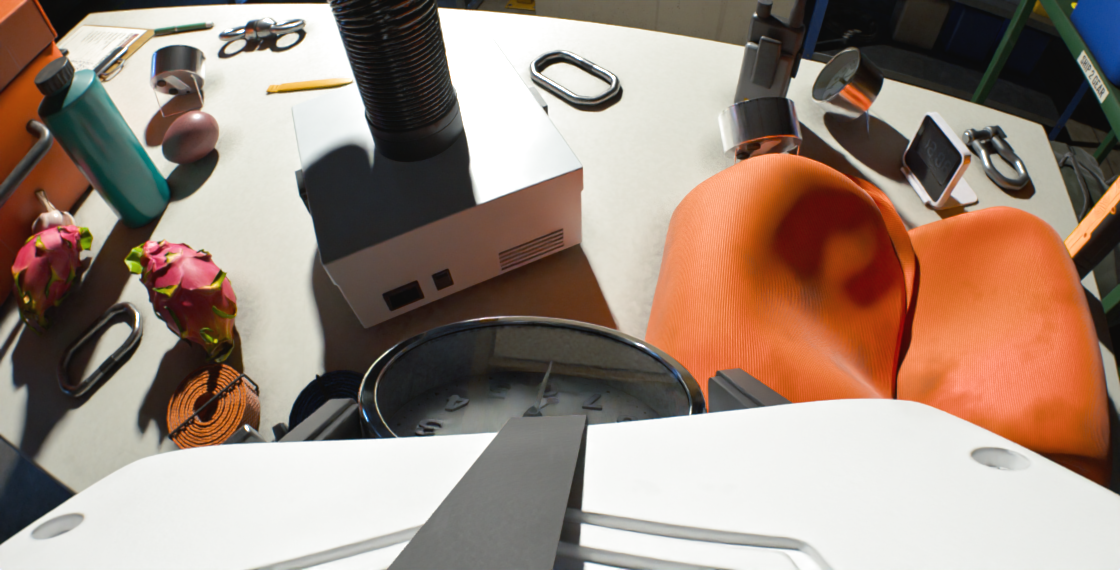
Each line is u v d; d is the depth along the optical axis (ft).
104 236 1.806
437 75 1.340
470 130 1.545
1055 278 1.257
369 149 1.512
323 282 1.680
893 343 1.455
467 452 0.174
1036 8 5.401
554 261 1.719
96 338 1.552
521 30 2.432
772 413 0.192
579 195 1.546
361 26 1.141
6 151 1.502
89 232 1.724
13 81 1.456
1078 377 1.068
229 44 2.513
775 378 1.151
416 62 1.258
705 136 2.028
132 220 1.780
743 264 1.320
